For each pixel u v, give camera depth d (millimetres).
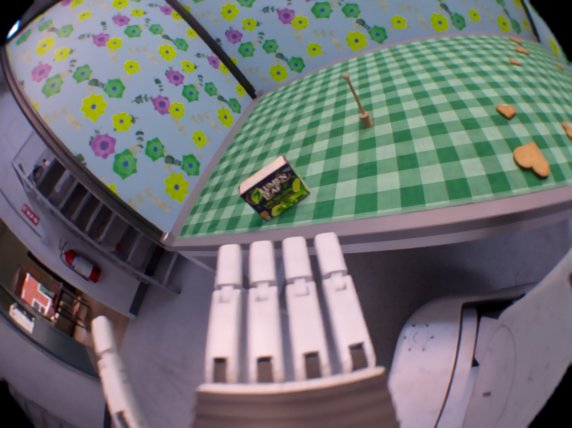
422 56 441
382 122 369
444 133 272
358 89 496
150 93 567
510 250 569
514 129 185
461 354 297
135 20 467
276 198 353
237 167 583
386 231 252
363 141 368
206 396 62
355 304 102
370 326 803
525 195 146
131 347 1592
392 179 287
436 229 221
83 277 1395
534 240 485
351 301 104
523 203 146
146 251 2098
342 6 545
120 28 426
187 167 677
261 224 387
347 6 539
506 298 308
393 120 356
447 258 764
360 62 612
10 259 2203
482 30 345
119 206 462
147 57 543
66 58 289
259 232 379
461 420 222
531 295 60
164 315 1593
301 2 569
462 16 355
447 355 325
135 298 1886
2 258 1907
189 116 694
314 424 50
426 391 299
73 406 742
